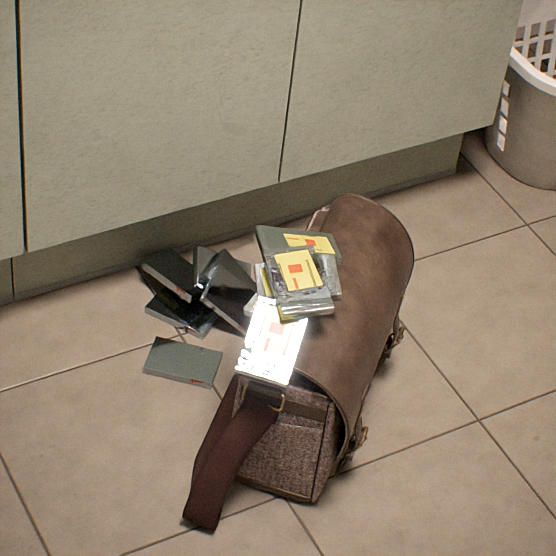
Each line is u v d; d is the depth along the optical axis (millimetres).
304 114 1974
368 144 2087
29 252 1979
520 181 2350
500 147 2350
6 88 1680
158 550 1733
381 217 1862
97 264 2066
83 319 2015
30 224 1852
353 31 1911
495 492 1853
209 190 1982
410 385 1982
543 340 2075
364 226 1837
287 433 1709
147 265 2047
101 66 1732
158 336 2004
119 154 1848
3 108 1699
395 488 1842
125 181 1887
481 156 2390
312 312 1635
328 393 1645
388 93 2032
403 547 1773
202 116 1877
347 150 2072
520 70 2152
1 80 1668
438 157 2299
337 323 1709
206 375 1941
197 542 1748
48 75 1699
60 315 2016
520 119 2248
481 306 2116
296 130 1988
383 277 1810
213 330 2024
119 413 1891
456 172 2351
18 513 1753
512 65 2167
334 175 2199
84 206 1880
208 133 1904
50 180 1817
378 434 1909
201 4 1745
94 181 1858
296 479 1771
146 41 1741
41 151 1776
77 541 1731
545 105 2179
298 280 1659
